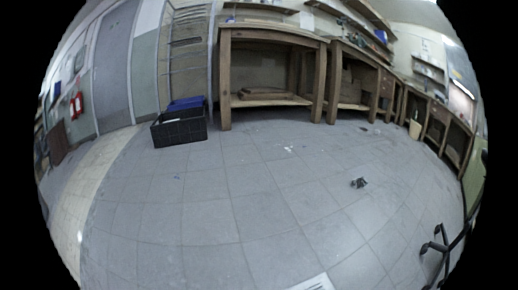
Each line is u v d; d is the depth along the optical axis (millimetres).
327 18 1261
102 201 356
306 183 644
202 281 253
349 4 1032
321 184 635
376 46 1610
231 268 312
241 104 1114
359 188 591
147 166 683
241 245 388
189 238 382
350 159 811
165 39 976
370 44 1574
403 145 1041
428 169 623
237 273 298
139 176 600
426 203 347
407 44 1011
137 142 930
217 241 392
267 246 388
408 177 599
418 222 283
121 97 1064
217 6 947
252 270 311
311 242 391
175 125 842
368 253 293
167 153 814
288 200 561
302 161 792
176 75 1256
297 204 541
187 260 306
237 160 786
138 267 200
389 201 478
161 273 228
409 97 1636
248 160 789
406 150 943
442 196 282
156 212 441
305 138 1032
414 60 1061
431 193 384
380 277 176
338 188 605
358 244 342
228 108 1021
